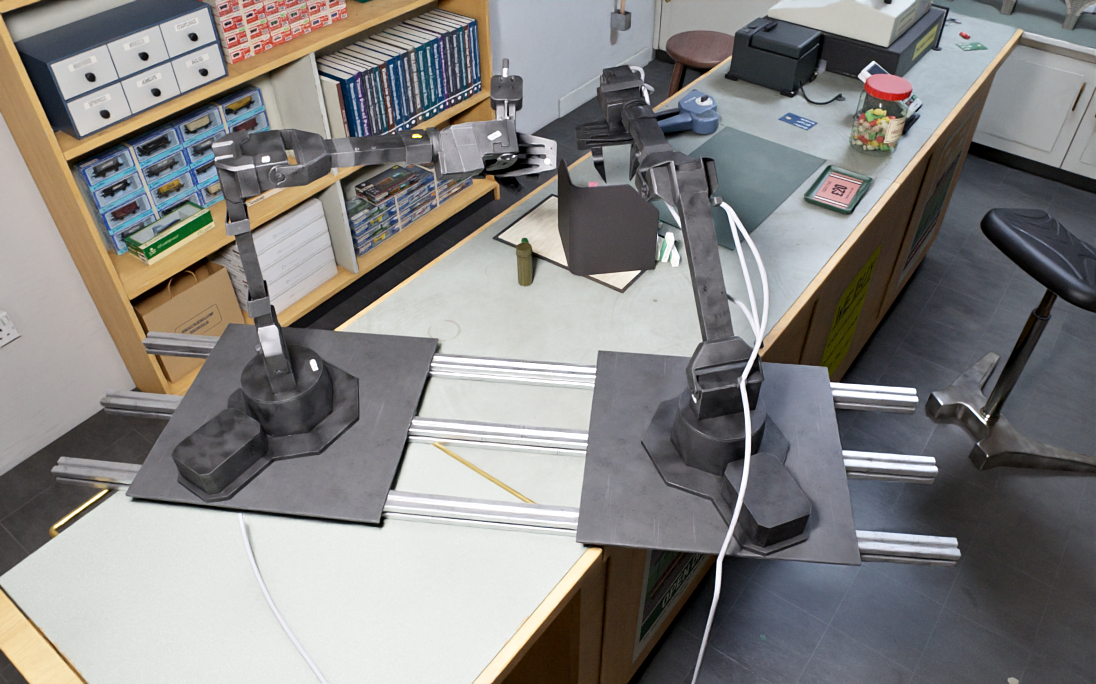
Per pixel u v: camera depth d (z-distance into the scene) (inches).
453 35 112.37
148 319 92.66
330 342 54.08
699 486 44.86
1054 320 113.63
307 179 38.14
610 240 59.62
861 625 79.51
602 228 58.79
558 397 52.36
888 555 42.99
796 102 83.34
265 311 43.24
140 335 90.17
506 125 42.46
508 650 39.70
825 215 67.83
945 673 75.69
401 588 42.21
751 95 84.45
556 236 65.28
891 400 50.54
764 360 56.25
